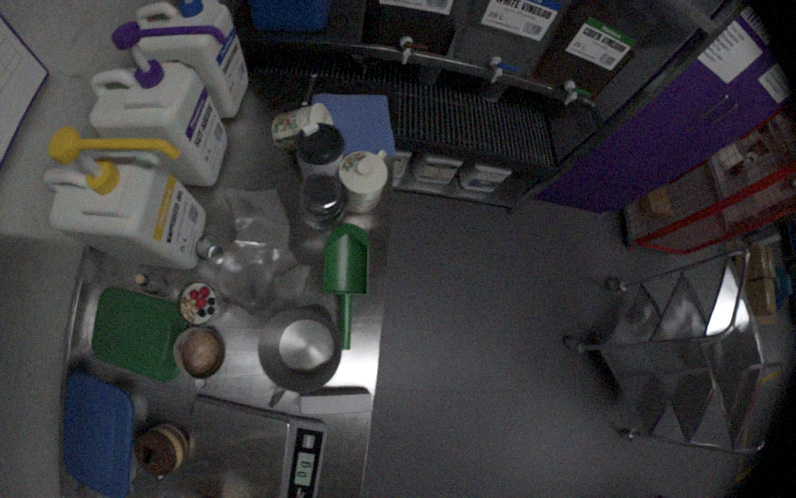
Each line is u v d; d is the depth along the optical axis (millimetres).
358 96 715
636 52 708
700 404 831
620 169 1151
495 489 1215
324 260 607
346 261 592
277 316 444
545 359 1410
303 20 866
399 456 1275
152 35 319
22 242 385
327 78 736
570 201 1540
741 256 1507
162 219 437
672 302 979
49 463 393
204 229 617
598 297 1508
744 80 438
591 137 1021
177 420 509
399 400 1353
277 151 671
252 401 528
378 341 567
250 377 541
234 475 456
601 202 1472
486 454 1273
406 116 1258
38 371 414
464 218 1614
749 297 1346
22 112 315
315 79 734
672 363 899
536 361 1407
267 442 477
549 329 1455
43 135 398
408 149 1214
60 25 355
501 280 1525
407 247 1560
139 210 379
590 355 1413
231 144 675
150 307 557
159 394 521
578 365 1398
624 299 1507
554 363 1403
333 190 521
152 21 479
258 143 676
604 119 932
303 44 926
